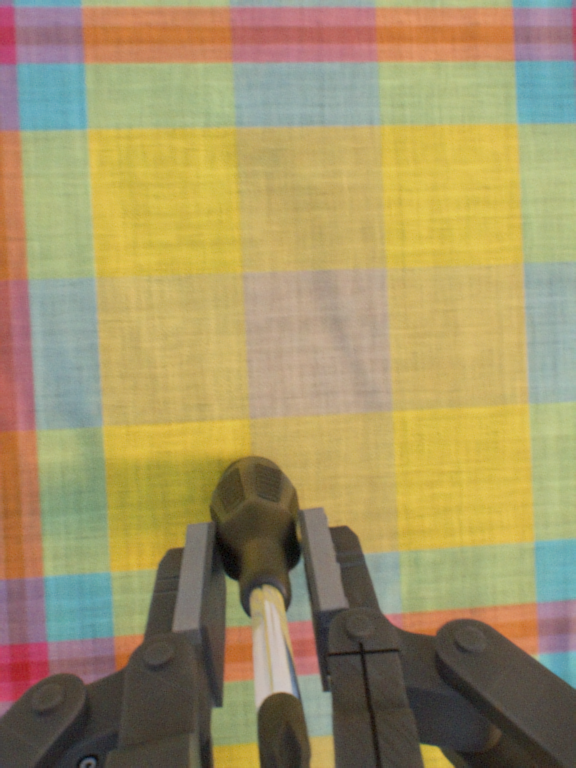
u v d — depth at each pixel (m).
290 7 0.214
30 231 0.207
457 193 0.219
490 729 0.102
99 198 0.209
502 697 0.092
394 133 0.217
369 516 0.218
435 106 0.218
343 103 0.216
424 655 0.107
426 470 0.220
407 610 0.220
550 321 0.223
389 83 0.217
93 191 0.209
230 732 0.215
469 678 0.095
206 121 0.212
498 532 0.222
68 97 0.208
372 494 0.218
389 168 0.217
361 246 0.217
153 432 0.211
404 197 0.218
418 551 0.220
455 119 0.219
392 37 0.217
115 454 0.210
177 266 0.211
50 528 0.209
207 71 0.212
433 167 0.218
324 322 0.216
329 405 0.216
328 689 0.122
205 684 0.113
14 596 0.208
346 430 0.217
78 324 0.209
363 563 0.131
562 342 0.223
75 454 0.209
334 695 0.095
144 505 0.211
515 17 0.220
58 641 0.210
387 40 0.217
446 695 0.100
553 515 0.224
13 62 0.206
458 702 0.099
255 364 0.214
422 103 0.218
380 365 0.218
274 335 0.215
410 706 0.103
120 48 0.209
